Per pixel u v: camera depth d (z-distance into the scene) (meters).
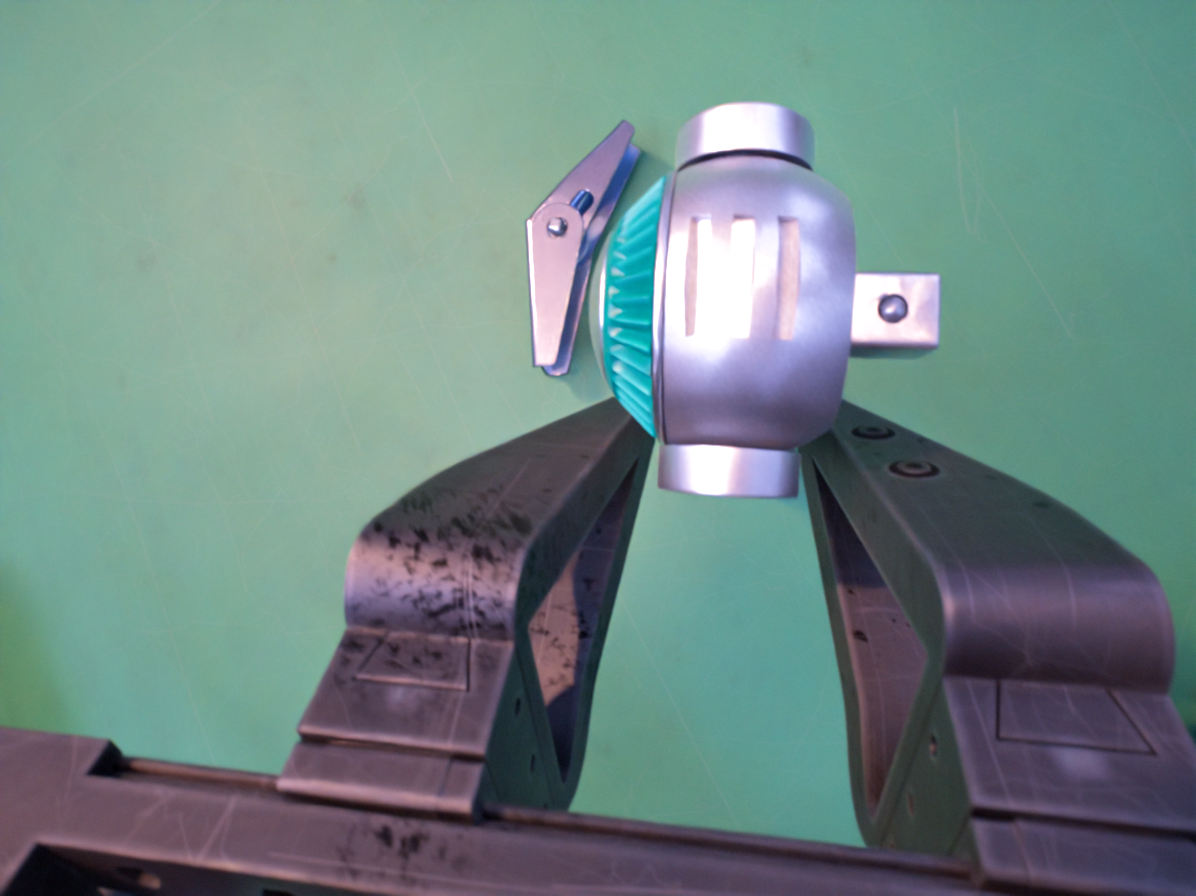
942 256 0.264
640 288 0.084
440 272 0.294
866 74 0.272
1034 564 0.069
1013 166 0.262
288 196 0.307
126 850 0.064
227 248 0.310
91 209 0.321
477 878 0.060
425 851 0.062
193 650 0.303
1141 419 0.251
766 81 0.277
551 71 0.291
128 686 0.306
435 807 0.064
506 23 0.295
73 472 0.316
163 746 0.302
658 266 0.081
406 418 0.293
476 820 0.065
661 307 0.081
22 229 0.327
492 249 0.291
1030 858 0.056
